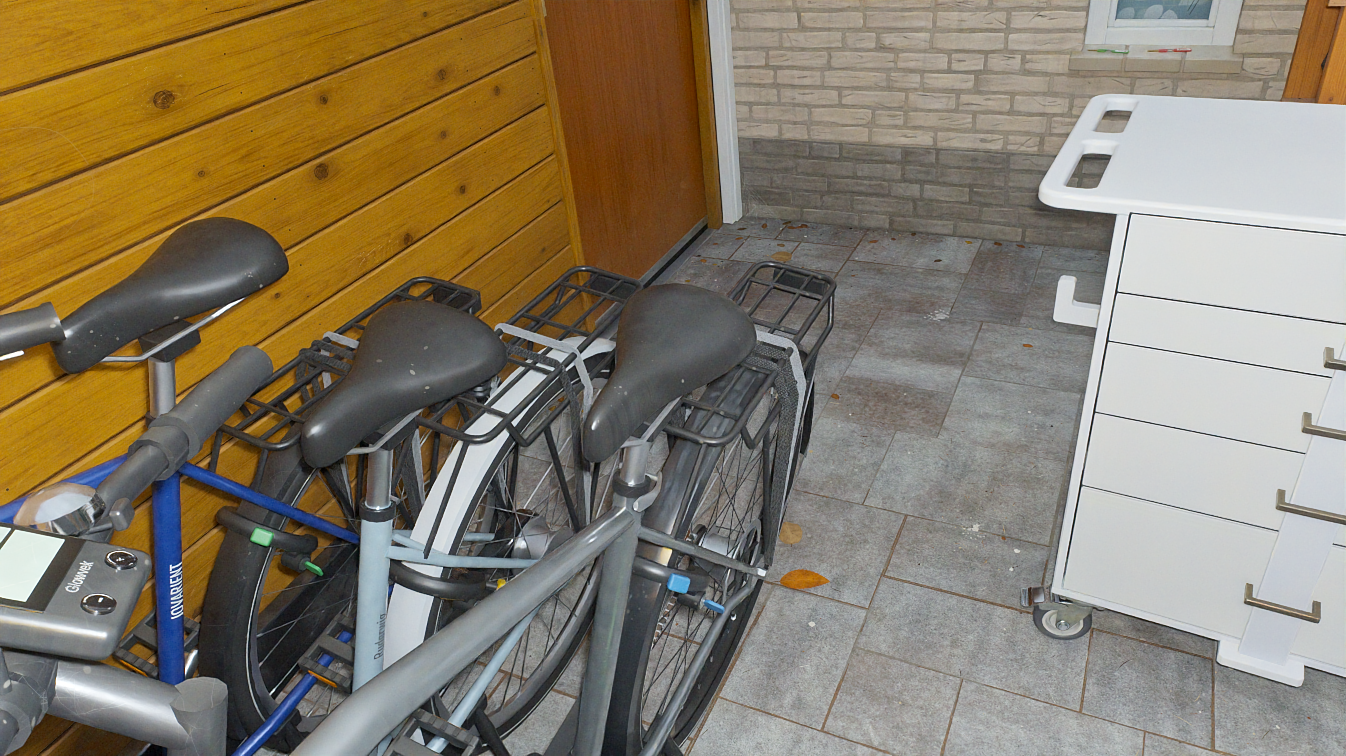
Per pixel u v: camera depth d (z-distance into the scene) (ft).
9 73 4.029
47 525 1.662
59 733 4.737
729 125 10.774
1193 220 3.967
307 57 5.429
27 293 4.253
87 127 4.365
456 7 6.499
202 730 1.587
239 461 5.465
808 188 10.942
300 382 4.245
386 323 3.489
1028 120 9.459
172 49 4.678
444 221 6.759
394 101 6.116
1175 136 4.637
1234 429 4.349
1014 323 8.777
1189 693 5.230
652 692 5.603
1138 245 4.132
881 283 9.716
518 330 4.318
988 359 8.303
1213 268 4.025
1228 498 4.544
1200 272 4.060
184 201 4.877
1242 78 8.453
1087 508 4.977
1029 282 9.421
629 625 3.750
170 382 3.451
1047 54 9.058
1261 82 8.399
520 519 5.010
